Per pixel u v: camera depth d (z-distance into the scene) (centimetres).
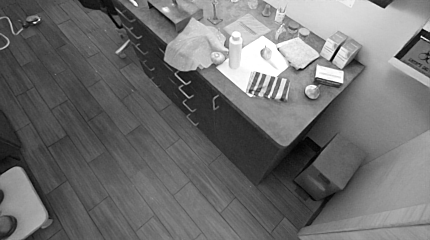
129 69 206.5
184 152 170.3
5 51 210.6
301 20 112.4
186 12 107.1
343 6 93.4
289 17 116.2
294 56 98.8
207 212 150.6
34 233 140.5
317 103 91.0
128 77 202.0
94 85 196.3
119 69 206.2
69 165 161.9
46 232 141.1
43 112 181.5
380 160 123.0
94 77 200.5
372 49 95.4
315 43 107.7
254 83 93.5
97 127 177.2
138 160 165.8
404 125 105.9
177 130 178.8
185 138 175.8
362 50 98.8
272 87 92.9
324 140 158.2
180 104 166.7
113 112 184.2
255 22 112.9
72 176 158.3
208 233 144.6
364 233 78.2
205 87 108.3
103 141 171.8
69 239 139.9
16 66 202.7
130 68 207.1
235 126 110.6
